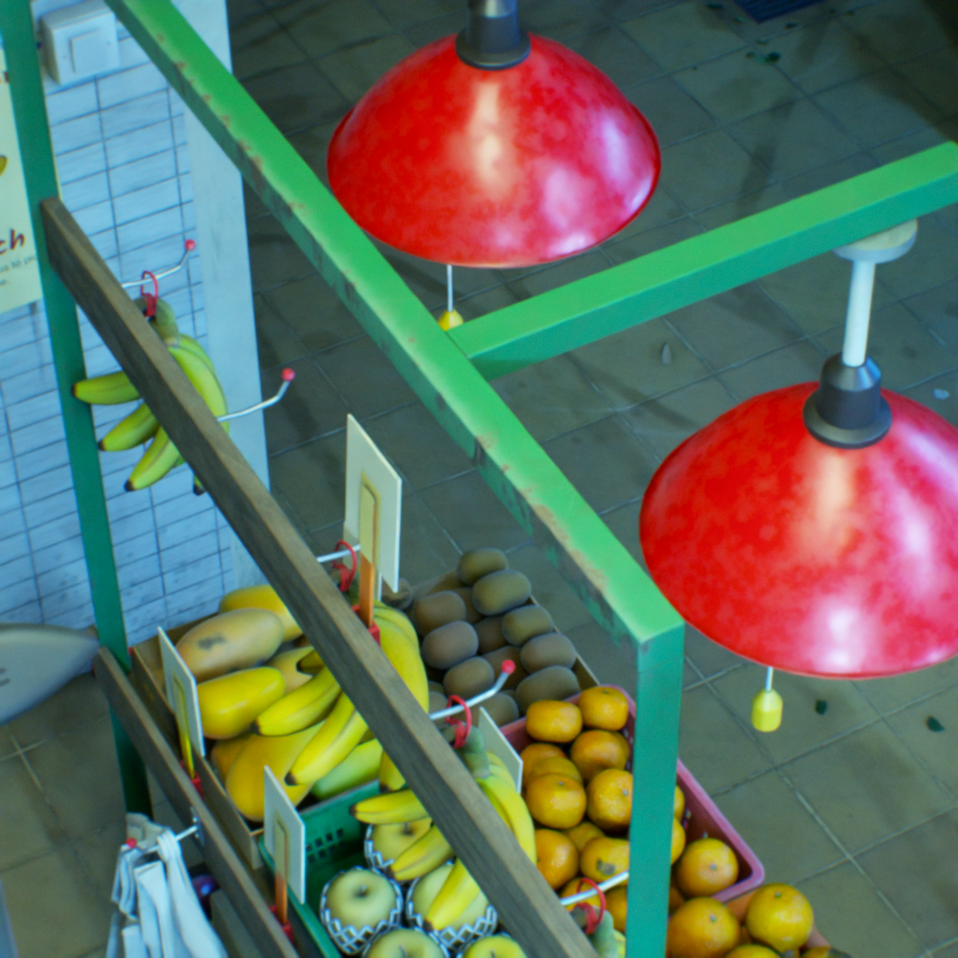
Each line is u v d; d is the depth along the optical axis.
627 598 1.628
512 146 2.376
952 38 5.525
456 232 2.386
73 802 4.134
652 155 2.491
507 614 3.207
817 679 4.297
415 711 2.131
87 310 2.572
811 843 4.066
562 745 3.168
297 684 2.959
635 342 4.872
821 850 4.056
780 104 5.372
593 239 2.410
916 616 2.042
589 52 5.502
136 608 4.286
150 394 2.472
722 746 4.201
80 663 1.933
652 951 1.837
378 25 5.576
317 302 4.958
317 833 2.849
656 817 1.734
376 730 2.203
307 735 2.824
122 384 2.702
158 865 2.858
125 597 4.257
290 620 3.022
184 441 2.423
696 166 5.233
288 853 2.689
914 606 2.040
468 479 4.626
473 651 3.168
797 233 1.874
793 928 2.774
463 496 4.597
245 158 1.948
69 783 4.160
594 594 1.643
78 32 3.484
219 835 2.839
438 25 5.574
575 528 1.671
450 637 3.148
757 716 2.257
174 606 4.328
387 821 2.330
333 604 2.213
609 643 4.356
